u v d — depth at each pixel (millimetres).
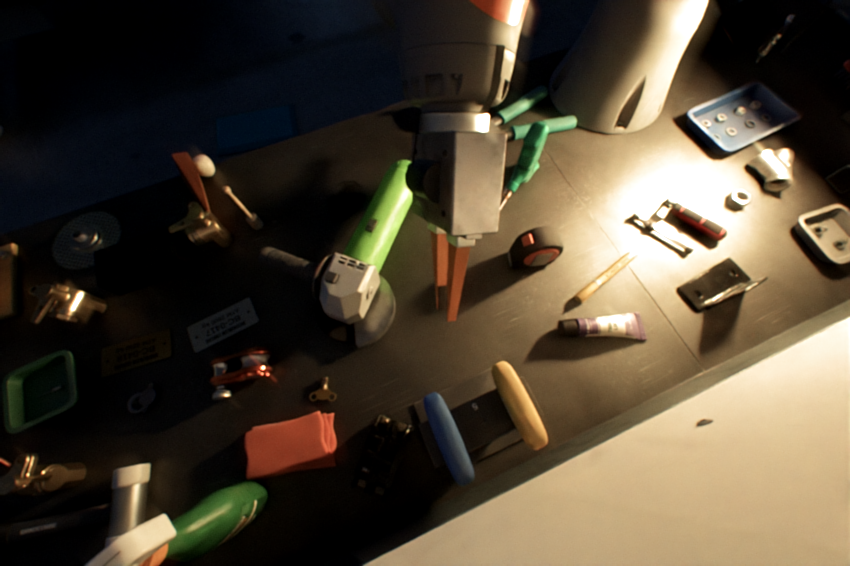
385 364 539
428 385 526
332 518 466
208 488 481
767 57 769
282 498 475
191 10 2322
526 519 234
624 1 546
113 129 1950
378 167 677
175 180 673
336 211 642
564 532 193
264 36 2215
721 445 210
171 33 2240
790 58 767
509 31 266
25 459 427
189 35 2230
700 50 781
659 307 565
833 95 725
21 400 521
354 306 489
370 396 522
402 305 573
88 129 1953
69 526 445
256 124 1906
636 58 584
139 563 286
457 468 332
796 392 237
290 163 684
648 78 610
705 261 593
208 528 367
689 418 284
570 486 257
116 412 520
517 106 697
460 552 230
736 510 145
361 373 535
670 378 524
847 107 713
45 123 1975
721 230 588
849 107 713
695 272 586
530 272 591
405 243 615
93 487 484
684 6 526
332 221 634
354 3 2321
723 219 622
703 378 491
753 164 645
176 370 541
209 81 2076
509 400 356
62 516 450
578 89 668
